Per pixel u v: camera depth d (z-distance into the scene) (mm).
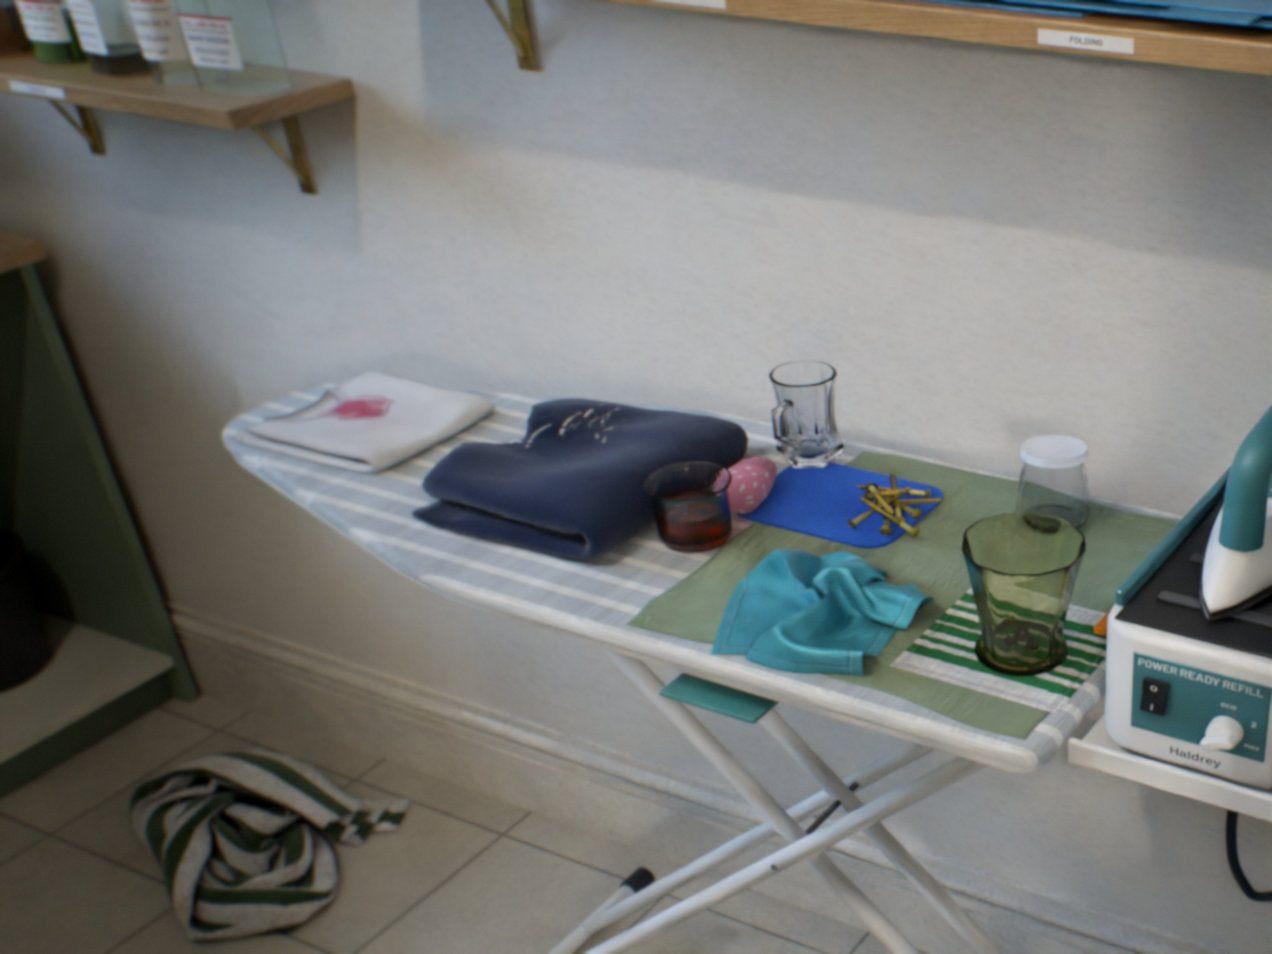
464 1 1710
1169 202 1467
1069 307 1574
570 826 2428
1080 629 1373
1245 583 1196
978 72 1484
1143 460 1631
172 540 2546
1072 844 1981
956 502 1575
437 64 1774
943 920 2146
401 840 2398
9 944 2206
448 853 2373
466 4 1711
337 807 2370
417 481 1611
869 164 1590
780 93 1593
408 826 2426
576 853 2374
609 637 1376
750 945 2209
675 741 2233
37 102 2120
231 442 1691
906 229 1611
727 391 1838
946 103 1516
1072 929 2035
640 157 1715
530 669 2297
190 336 2241
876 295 1671
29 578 2559
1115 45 1186
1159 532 1524
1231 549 1197
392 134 1861
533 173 1795
